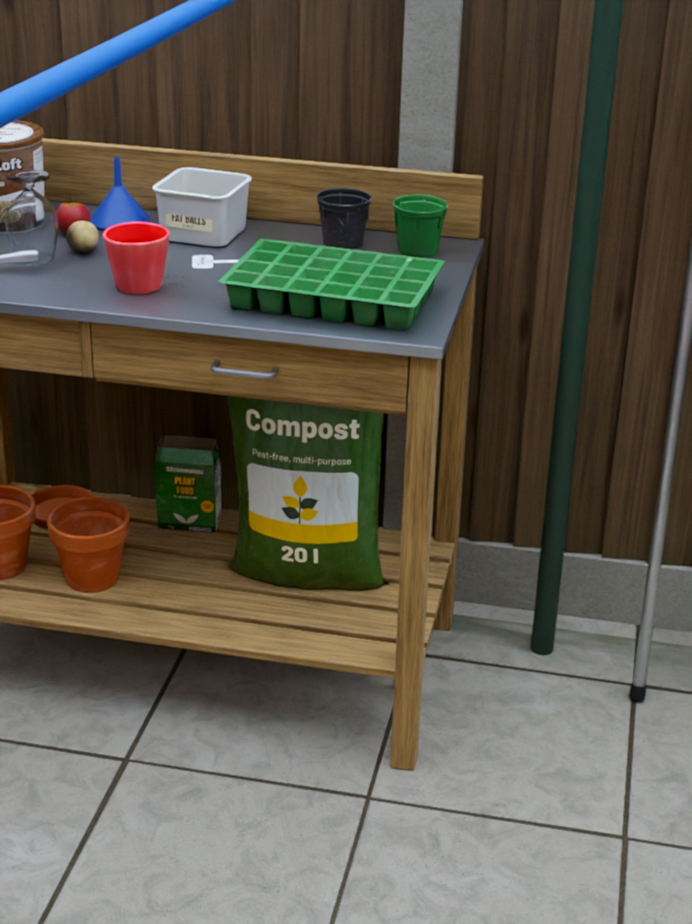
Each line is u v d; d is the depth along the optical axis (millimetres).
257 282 2426
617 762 2795
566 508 2930
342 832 2606
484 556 3194
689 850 2589
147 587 2881
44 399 3245
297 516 2775
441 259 2684
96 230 2658
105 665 3022
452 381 2888
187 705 2913
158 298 2487
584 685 3004
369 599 2863
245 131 2885
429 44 2696
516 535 3163
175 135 2911
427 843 2588
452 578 3094
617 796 2711
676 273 2840
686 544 3100
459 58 2727
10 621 2789
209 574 2927
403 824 2629
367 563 2848
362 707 2921
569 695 2973
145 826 2608
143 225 2530
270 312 2439
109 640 3099
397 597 2871
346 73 2796
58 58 2895
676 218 2789
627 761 2799
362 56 2766
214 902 2452
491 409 3043
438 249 2730
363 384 2411
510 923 2428
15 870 2507
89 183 2884
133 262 2458
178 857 2542
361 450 2729
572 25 2663
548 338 2948
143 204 2881
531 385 2997
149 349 2461
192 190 2810
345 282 2478
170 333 2440
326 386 2426
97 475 3312
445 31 2679
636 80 2689
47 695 2930
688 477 3027
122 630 2751
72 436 3284
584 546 3151
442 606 3131
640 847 2592
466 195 2742
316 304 2429
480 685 2995
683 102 2688
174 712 2892
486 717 2903
